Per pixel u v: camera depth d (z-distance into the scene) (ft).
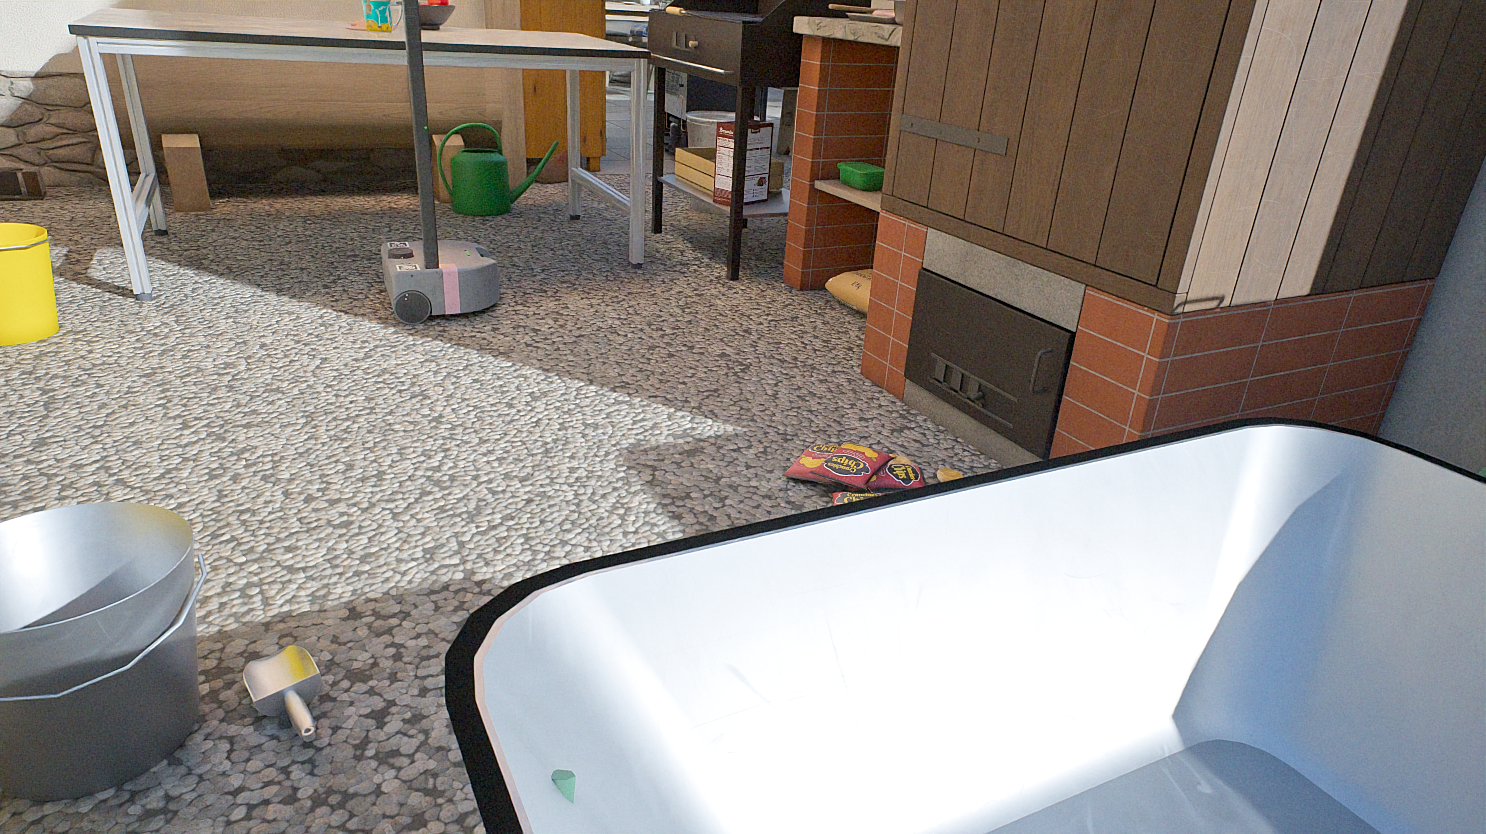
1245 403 6.267
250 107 12.309
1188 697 2.850
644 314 9.728
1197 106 5.240
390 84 12.928
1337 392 6.730
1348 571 2.835
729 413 7.585
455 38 10.066
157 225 11.236
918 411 7.834
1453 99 5.983
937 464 6.970
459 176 13.002
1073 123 6.005
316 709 4.334
